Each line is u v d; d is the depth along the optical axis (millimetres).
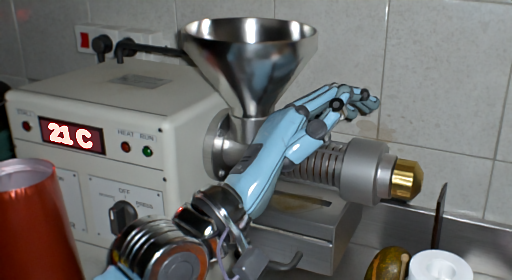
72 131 575
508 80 754
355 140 587
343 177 565
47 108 580
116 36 907
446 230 850
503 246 826
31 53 1043
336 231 558
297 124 507
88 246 642
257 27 659
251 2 842
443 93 790
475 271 859
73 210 624
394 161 573
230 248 601
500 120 776
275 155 491
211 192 466
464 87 776
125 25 941
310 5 810
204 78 690
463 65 764
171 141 544
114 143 565
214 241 451
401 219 871
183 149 566
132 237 434
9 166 550
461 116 793
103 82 648
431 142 825
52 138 590
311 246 560
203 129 601
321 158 590
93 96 594
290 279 816
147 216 458
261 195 479
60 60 1024
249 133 599
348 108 613
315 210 617
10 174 554
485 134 791
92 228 627
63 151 596
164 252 411
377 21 784
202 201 467
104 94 603
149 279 405
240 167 496
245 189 475
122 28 925
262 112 597
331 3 798
